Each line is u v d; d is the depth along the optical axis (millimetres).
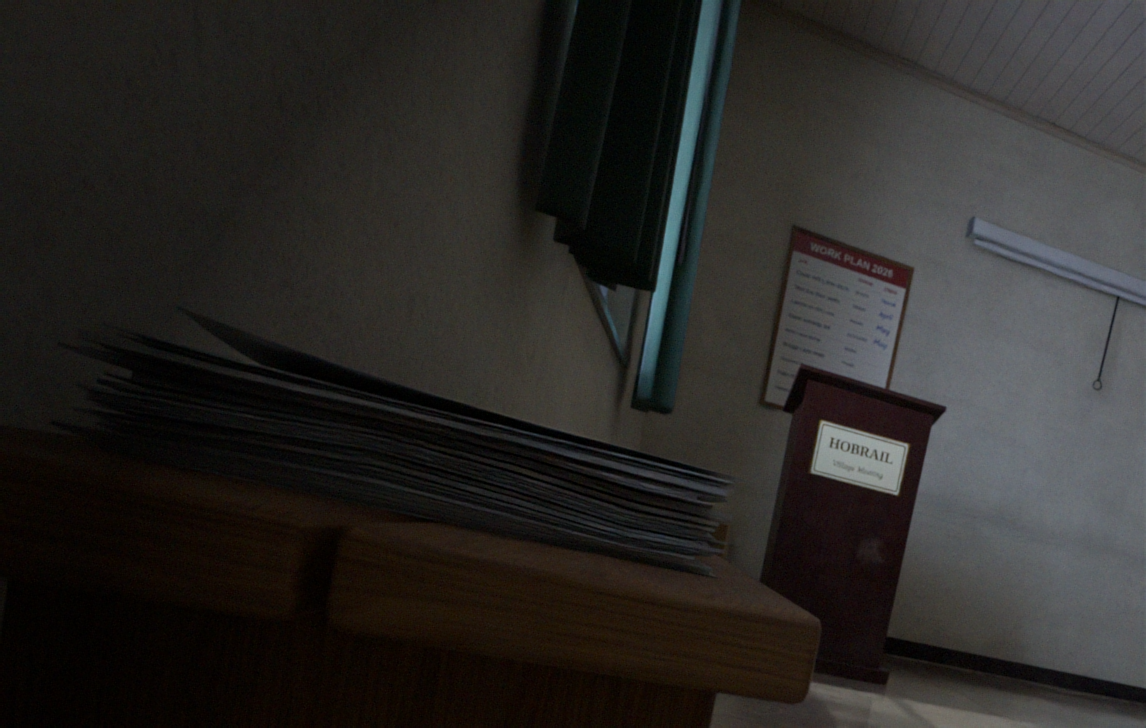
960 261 4500
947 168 4414
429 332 937
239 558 225
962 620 4793
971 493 4700
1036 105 4379
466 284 1035
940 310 4507
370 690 337
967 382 4604
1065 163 4584
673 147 1393
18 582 301
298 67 593
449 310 990
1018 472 4760
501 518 331
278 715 329
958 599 4768
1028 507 4807
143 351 281
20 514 211
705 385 4231
